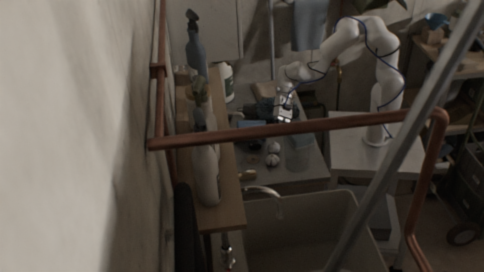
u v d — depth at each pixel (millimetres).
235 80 2781
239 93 2340
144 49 839
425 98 390
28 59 269
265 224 1875
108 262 399
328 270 563
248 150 1974
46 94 292
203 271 1036
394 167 441
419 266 886
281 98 1922
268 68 2758
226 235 1463
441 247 2602
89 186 367
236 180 1191
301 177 1825
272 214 1845
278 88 1932
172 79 1506
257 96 2261
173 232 823
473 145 2662
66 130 325
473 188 2606
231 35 1615
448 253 2568
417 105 399
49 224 271
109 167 445
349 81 2901
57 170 296
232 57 1672
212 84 1578
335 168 2005
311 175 1832
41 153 272
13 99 241
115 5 586
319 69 1941
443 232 2687
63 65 336
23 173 243
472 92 2739
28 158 252
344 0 2539
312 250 1962
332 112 2342
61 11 347
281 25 2586
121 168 503
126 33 650
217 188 1093
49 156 285
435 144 775
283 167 1877
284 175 1839
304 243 1981
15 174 233
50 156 287
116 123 504
